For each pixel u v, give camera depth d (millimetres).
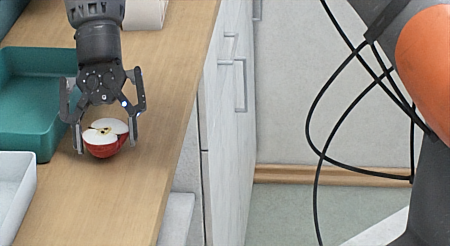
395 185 2852
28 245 1147
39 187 1258
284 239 2659
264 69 2751
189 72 1532
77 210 1206
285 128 2832
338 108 2776
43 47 1525
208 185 1746
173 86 1492
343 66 1132
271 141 2860
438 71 1023
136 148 1332
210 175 1745
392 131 2785
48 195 1240
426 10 1025
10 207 1129
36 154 1299
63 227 1175
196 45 1621
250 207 2805
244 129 2451
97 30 1280
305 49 2703
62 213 1202
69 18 1304
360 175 2862
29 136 1285
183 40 1642
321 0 1167
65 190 1248
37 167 1303
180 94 1467
